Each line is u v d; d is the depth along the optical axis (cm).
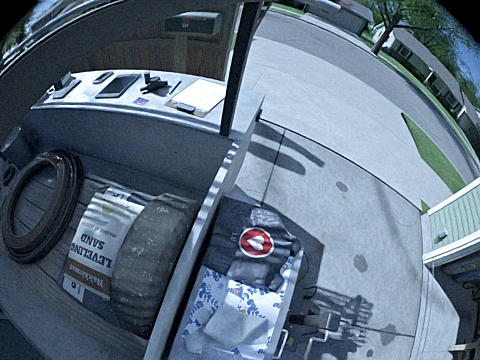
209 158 98.2
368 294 178.2
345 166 224.7
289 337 113.7
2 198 90.1
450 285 211.7
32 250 93.4
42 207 106.0
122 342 94.5
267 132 217.9
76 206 112.3
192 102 86.2
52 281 94.3
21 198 102.9
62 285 90.6
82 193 115.8
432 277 205.0
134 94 84.6
